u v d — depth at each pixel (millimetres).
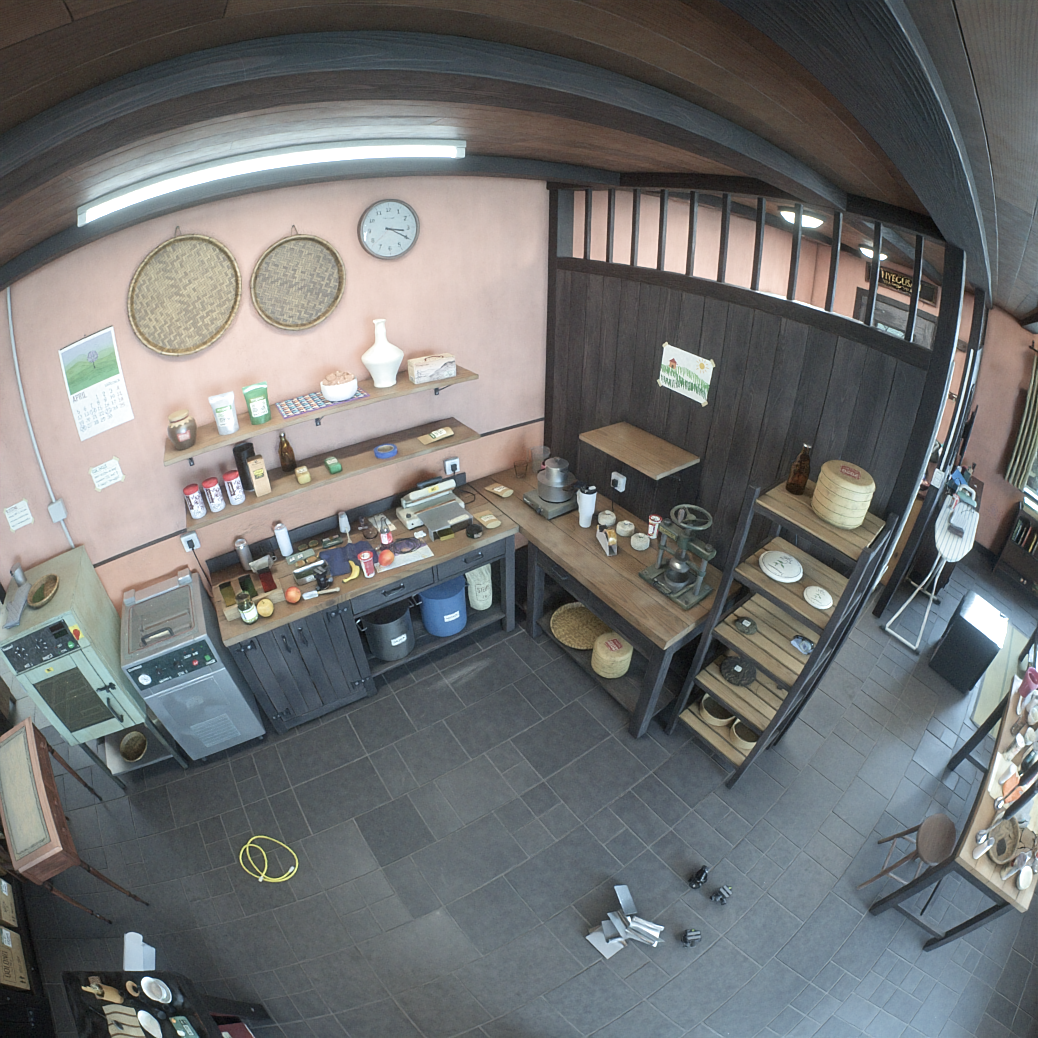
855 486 1315
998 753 1126
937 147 279
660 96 619
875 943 1051
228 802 1886
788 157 880
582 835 1909
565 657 2848
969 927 629
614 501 2792
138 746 1886
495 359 2680
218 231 1525
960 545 2284
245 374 1916
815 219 1960
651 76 550
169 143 556
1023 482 2816
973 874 724
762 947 1280
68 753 1792
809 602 1533
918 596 3120
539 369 2892
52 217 574
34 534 1467
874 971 895
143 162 595
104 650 1530
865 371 1377
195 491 1782
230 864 1595
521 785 2144
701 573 2012
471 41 425
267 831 1798
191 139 595
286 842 1768
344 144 1030
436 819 1973
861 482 1328
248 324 1818
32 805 879
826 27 151
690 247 1840
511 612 2944
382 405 2413
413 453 2311
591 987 1253
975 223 503
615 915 1514
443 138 1164
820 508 1438
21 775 966
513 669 2771
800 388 1634
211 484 1812
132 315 1439
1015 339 2528
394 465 2620
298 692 2246
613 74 554
